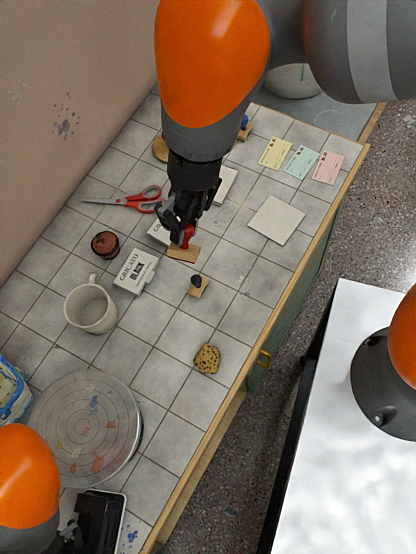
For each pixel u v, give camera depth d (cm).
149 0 110.8
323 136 118.2
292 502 90.2
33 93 92.4
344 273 199.9
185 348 101.3
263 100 136.3
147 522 89.6
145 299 106.1
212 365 96.6
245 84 52.3
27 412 98.9
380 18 38.6
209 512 170.8
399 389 79.7
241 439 179.0
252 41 48.8
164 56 50.5
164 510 90.0
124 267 107.1
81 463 82.6
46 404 86.9
